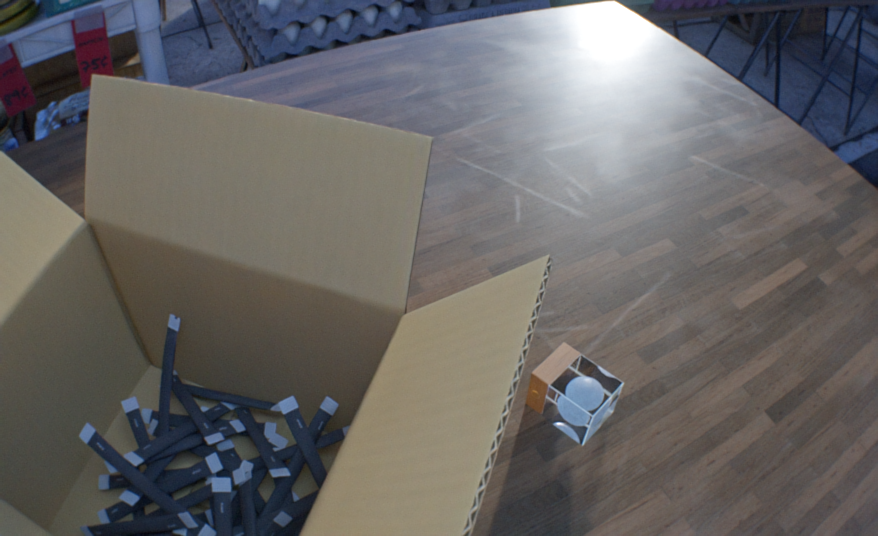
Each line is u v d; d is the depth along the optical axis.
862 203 0.704
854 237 0.654
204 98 0.330
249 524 0.350
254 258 0.350
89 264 0.389
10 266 0.332
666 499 0.432
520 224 0.639
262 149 0.330
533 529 0.417
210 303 0.393
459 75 0.847
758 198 0.692
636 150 0.743
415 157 0.310
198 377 0.472
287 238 0.341
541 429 0.476
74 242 0.369
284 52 1.077
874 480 0.431
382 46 0.902
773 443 0.464
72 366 0.389
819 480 0.436
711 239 0.637
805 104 2.692
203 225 0.353
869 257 0.630
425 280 0.580
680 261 0.611
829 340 0.542
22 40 0.756
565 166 0.711
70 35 0.799
